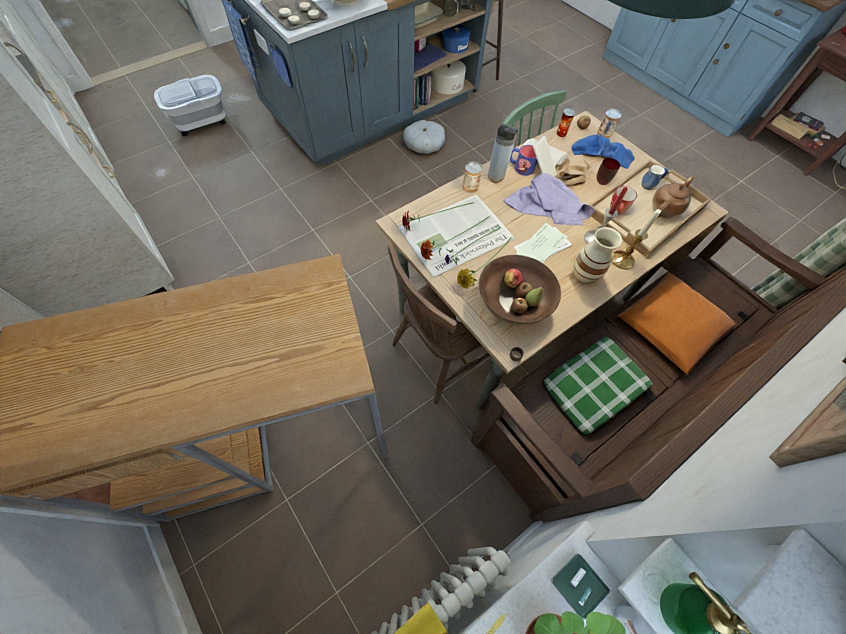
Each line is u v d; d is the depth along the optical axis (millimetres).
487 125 3287
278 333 1298
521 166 1936
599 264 1563
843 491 507
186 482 1568
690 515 773
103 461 1119
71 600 1232
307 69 2402
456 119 3317
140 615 1474
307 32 2228
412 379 2280
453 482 2032
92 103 3353
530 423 1487
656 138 3240
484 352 2362
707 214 1871
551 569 1082
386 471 2054
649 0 996
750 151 3183
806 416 790
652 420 1731
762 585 478
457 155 3122
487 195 1909
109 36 3805
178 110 2978
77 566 1332
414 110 3161
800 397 905
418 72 2900
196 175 2992
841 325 1182
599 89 3524
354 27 2387
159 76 3532
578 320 1606
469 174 1832
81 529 1449
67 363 1243
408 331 2419
